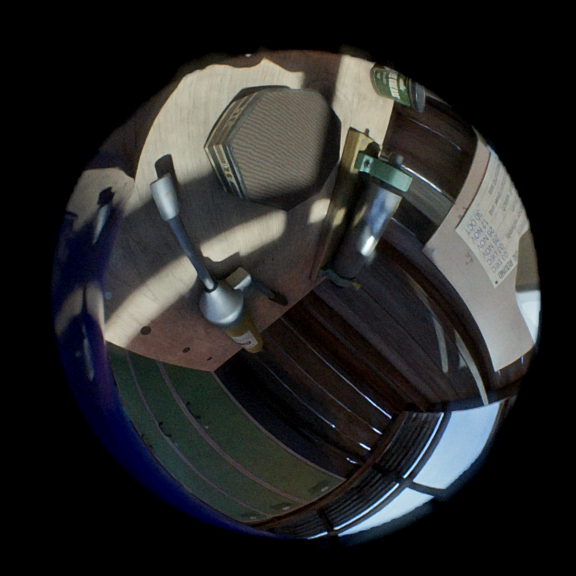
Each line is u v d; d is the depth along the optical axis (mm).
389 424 859
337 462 691
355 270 368
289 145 75
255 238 198
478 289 182
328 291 922
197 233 125
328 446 743
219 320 164
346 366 1114
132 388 406
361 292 717
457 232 184
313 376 1135
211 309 160
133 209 54
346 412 976
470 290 209
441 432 326
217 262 175
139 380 459
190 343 232
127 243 65
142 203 58
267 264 265
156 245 94
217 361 387
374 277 605
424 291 365
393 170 146
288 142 72
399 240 421
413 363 655
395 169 142
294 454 436
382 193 189
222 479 263
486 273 144
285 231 235
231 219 146
